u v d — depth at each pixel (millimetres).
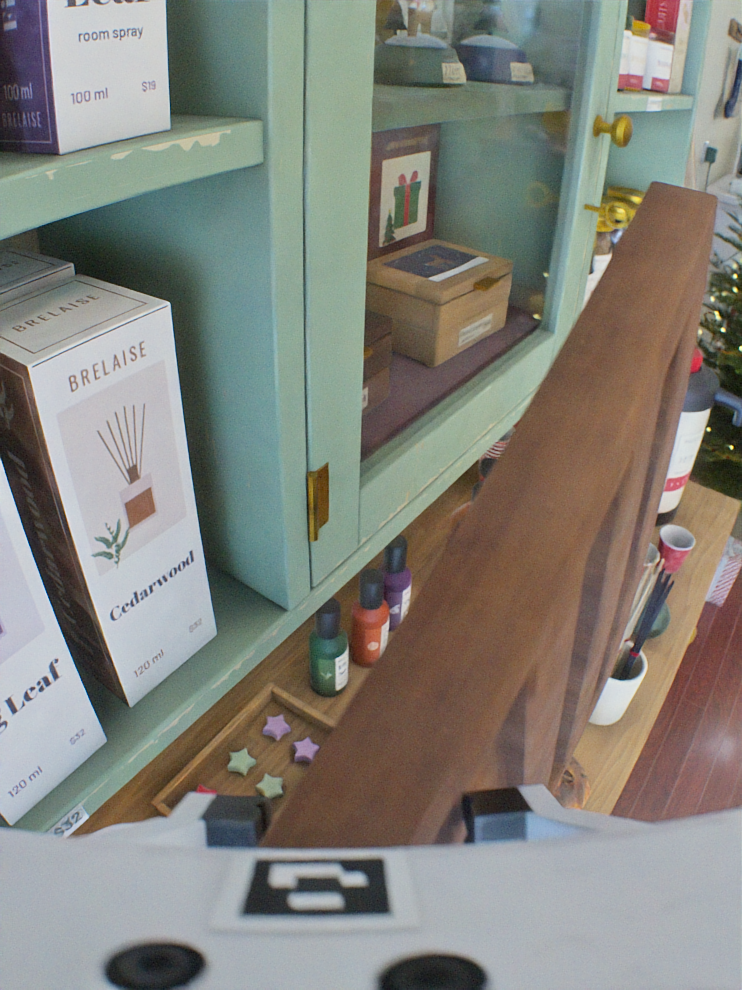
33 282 319
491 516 120
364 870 62
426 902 56
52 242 401
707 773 1650
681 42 793
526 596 110
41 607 281
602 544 181
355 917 53
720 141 2487
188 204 313
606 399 129
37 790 314
